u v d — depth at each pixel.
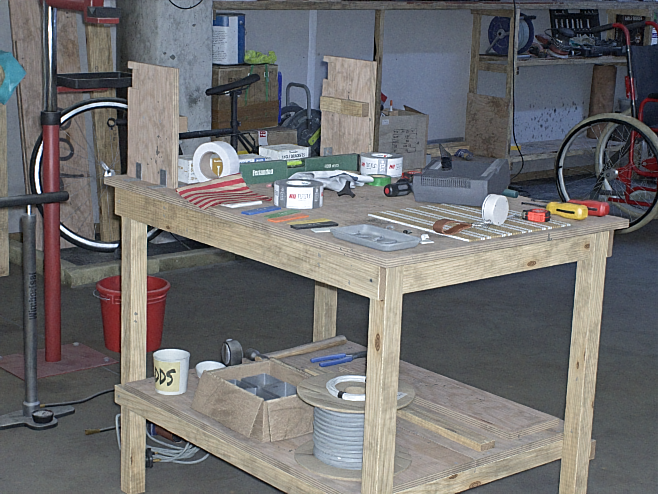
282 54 6.661
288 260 2.688
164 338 4.646
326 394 2.760
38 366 4.273
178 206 2.972
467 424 3.050
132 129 3.154
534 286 5.574
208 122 6.031
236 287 5.371
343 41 6.904
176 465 3.527
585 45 7.953
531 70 7.894
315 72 6.822
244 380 3.100
